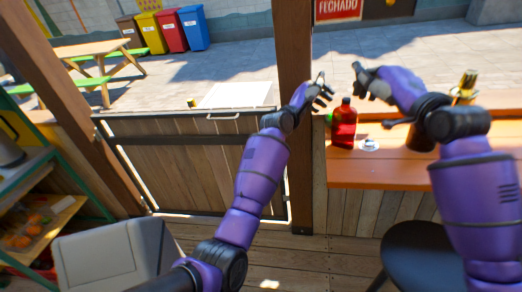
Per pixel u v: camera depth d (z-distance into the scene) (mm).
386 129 556
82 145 1596
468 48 3830
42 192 2106
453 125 507
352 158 960
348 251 1664
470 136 506
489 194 460
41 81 1316
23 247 1534
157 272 1066
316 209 1613
